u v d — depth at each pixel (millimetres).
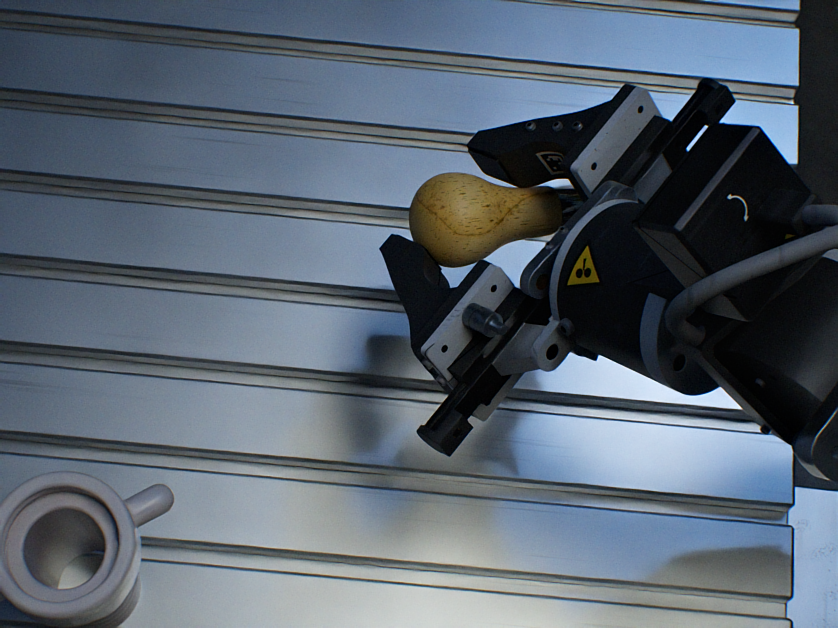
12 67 831
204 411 781
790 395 538
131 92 830
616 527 773
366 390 800
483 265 627
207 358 789
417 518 770
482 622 757
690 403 793
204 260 804
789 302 540
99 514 673
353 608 756
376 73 839
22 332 789
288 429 780
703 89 653
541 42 848
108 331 791
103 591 654
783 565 771
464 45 846
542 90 840
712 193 490
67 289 797
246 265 804
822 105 1756
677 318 502
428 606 758
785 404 549
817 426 516
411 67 842
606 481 779
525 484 782
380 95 835
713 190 490
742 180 494
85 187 824
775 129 839
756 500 779
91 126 823
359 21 847
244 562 772
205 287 813
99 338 790
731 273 479
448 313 621
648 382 795
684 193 495
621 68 846
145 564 758
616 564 767
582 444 784
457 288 627
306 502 770
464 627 756
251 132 826
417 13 850
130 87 831
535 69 851
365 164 823
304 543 764
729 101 651
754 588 767
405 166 824
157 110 834
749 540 773
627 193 621
